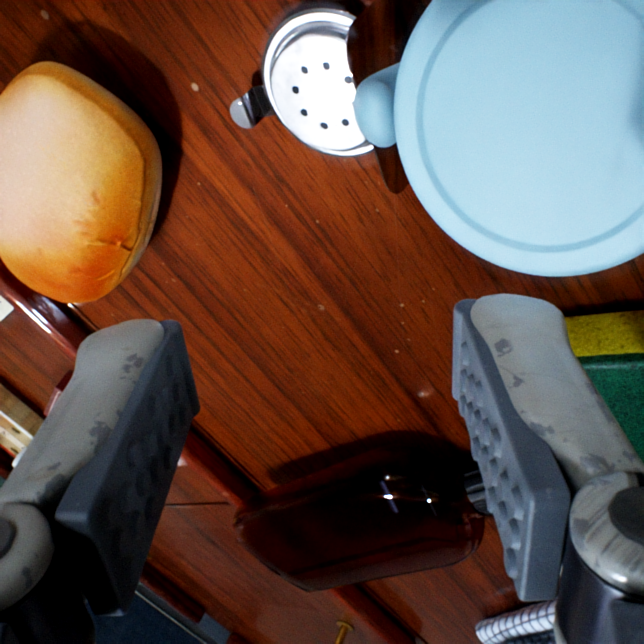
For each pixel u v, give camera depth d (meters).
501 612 0.526
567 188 0.112
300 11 0.229
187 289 0.382
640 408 0.262
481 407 0.076
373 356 0.358
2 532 0.057
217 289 0.371
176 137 0.301
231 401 0.456
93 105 0.265
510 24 0.105
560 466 0.061
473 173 0.121
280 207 0.307
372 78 0.171
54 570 0.058
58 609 0.058
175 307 0.400
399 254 0.299
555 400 0.066
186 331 0.415
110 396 0.074
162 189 0.330
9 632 0.051
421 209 0.276
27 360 0.541
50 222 0.293
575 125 0.107
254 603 0.779
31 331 0.501
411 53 0.116
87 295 0.347
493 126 0.115
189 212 0.334
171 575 0.836
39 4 0.278
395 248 0.297
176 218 0.341
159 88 0.285
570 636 0.057
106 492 0.064
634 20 0.095
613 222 0.111
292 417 0.438
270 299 0.358
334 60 0.230
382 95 0.157
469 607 0.544
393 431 0.403
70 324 0.451
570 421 0.063
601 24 0.097
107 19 0.270
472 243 0.128
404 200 0.276
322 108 0.246
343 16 0.224
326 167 0.280
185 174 0.316
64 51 0.291
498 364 0.073
